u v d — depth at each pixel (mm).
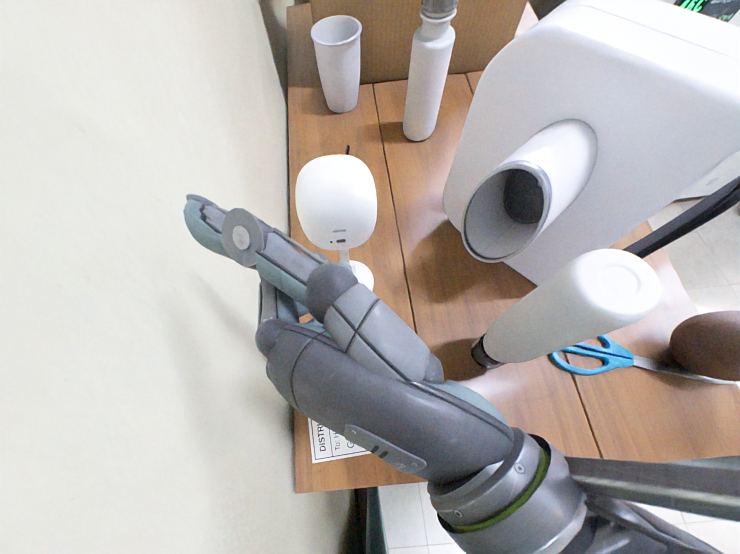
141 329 80
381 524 403
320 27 261
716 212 129
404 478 186
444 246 242
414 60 225
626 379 197
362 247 247
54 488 54
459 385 77
